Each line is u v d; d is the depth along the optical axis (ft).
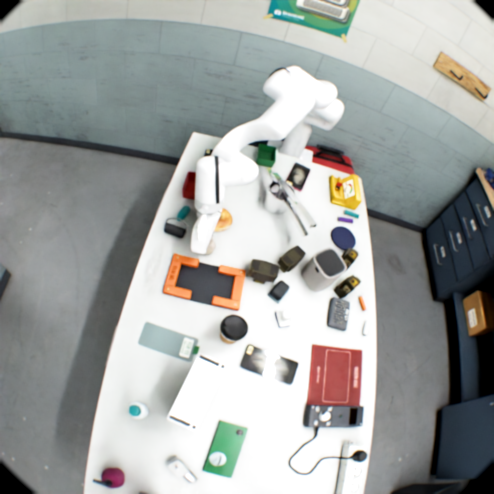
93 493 1.444
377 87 4.681
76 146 6.829
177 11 3.908
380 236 7.361
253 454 1.980
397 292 6.511
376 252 7.028
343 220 3.509
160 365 2.256
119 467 1.667
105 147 6.817
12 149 6.367
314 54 4.405
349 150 6.076
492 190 4.976
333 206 3.665
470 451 3.255
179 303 2.593
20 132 6.416
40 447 3.141
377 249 7.090
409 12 3.213
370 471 4.070
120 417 1.924
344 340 2.719
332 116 3.205
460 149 5.263
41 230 5.387
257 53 4.560
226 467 1.848
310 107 2.428
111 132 6.426
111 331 4.737
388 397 5.036
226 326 2.219
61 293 4.834
